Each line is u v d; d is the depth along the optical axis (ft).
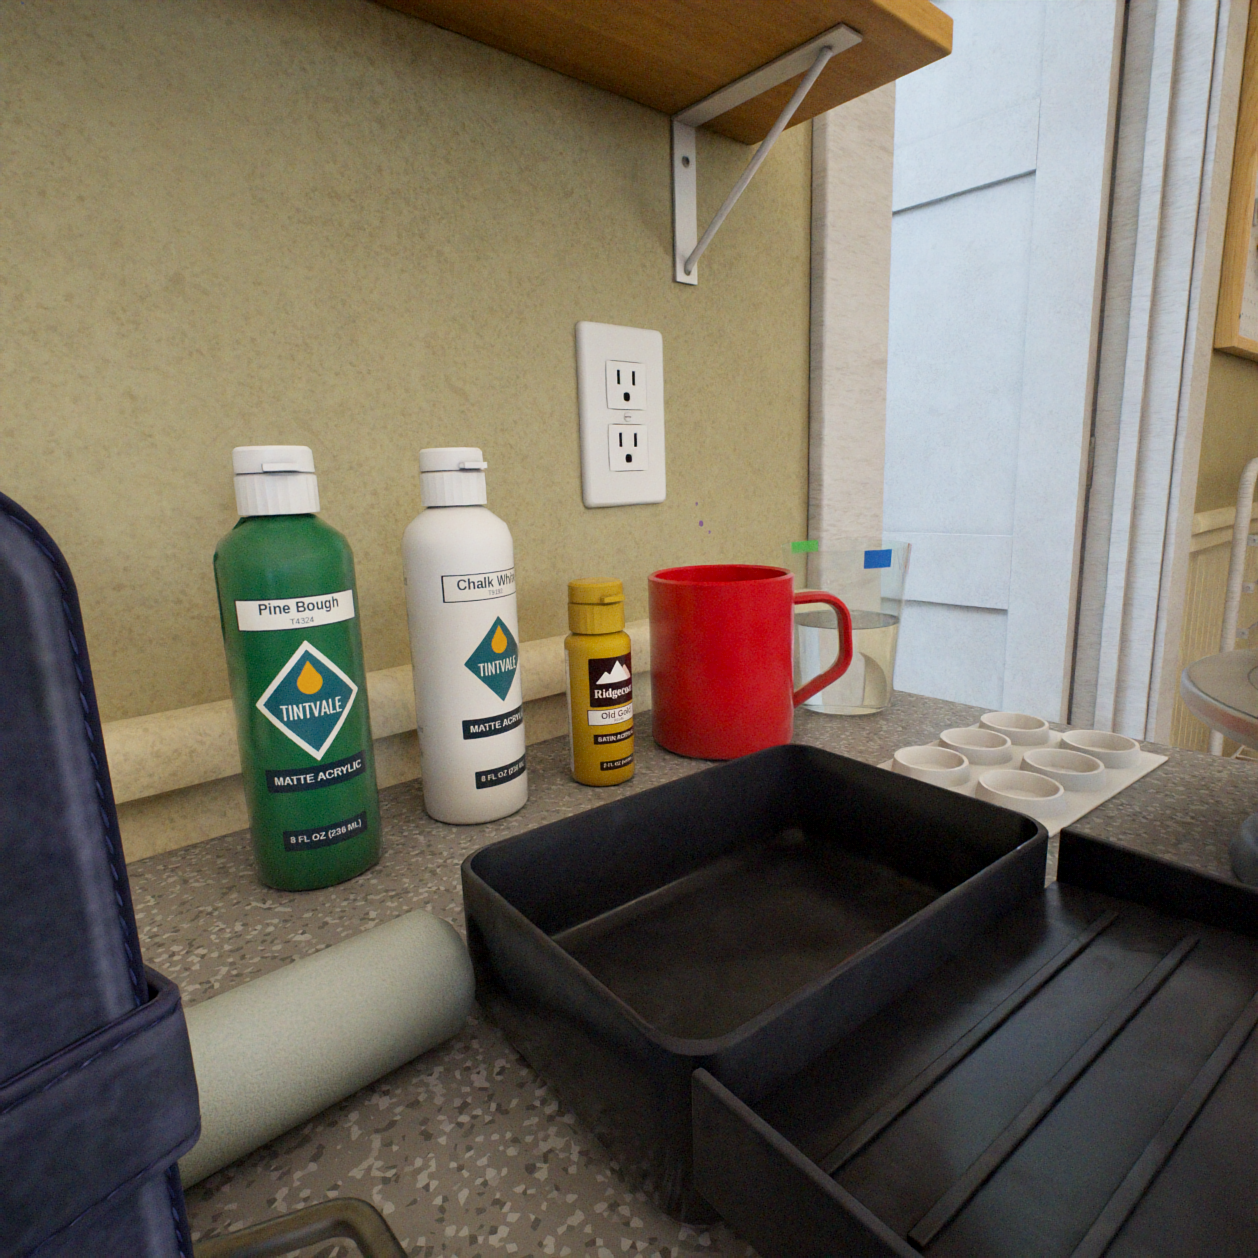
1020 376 4.546
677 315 1.703
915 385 5.024
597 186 1.523
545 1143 0.578
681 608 1.298
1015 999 0.568
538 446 1.509
